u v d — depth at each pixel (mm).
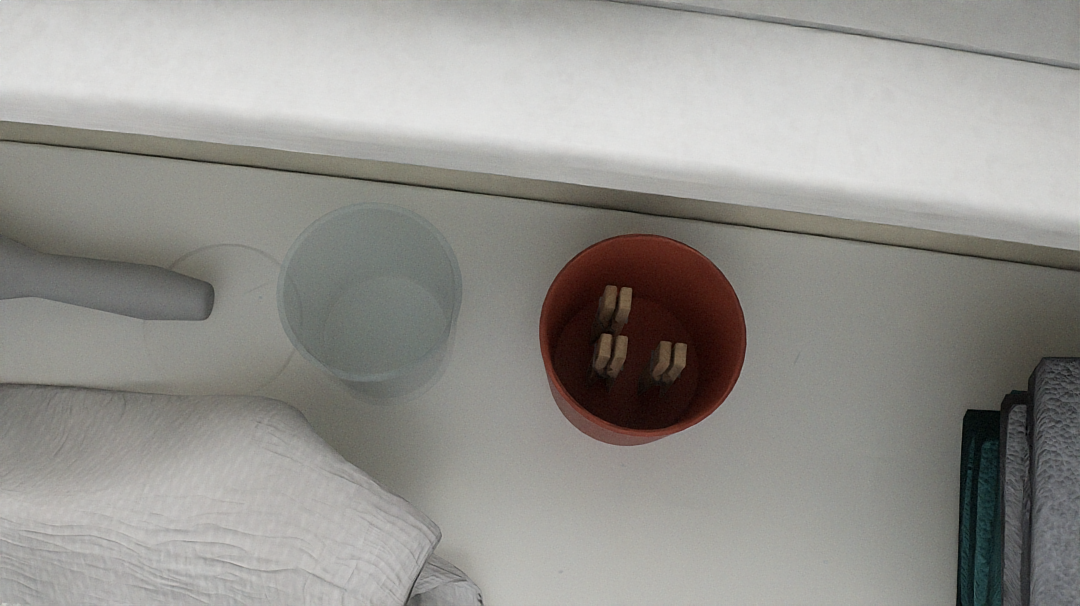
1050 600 415
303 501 452
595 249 501
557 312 524
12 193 576
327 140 379
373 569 458
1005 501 457
